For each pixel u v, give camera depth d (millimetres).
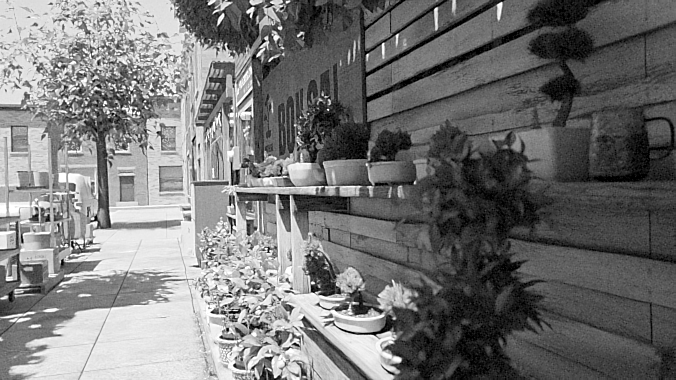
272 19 2077
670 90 1017
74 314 5041
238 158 7767
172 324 4571
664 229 1062
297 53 3709
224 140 8521
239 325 1970
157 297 5724
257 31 4792
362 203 2691
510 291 646
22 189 7304
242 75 7105
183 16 4632
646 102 1069
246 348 1926
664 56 1051
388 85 2287
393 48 2223
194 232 7660
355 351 1834
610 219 1192
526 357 1484
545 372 1411
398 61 2180
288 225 3175
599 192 797
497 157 704
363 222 2620
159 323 4617
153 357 3691
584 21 1219
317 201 2796
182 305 5300
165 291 6043
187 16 4662
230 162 7963
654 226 1083
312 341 2536
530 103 1440
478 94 1675
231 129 12909
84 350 3898
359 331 2021
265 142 4976
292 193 2724
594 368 1222
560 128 971
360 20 2532
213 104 10287
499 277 754
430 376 618
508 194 640
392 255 2346
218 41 5113
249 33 5088
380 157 1856
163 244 11124
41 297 5895
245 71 6840
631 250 1140
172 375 3325
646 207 720
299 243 2808
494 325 624
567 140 985
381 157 1874
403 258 2238
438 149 1423
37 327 4597
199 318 4747
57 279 6751
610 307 1199
